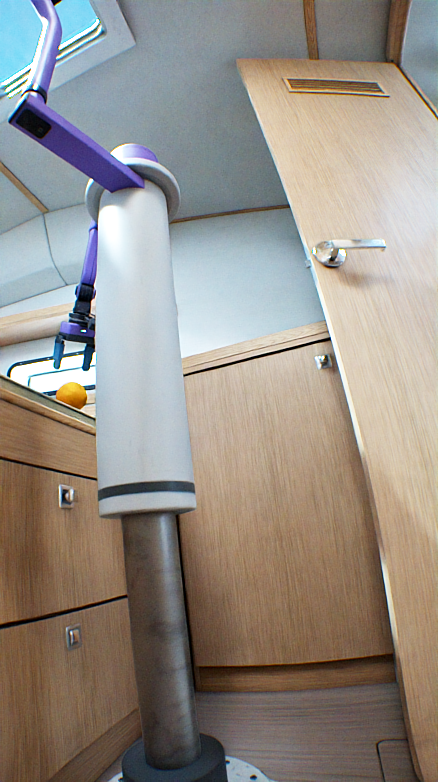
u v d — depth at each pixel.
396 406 0.623
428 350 0.662
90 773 0.510
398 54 1.065
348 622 0.813
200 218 1.840
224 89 1.225
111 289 0.497
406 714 0.455
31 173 1.460
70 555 0.622
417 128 0.931
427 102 1.004
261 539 0.949
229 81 1.196
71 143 0.472
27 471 0.578
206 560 0.980
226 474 1.034
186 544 1.013
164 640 0.368
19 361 1.661
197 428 1.105
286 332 1.088
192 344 1.596
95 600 0.649
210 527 1.004
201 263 1.740
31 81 0.439
